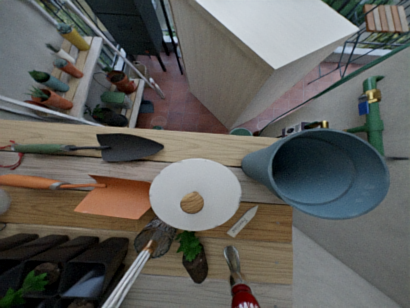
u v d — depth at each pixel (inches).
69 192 7.16
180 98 44.45
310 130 3.41
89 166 7.40
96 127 7.80
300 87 45.46
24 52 19.83
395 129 10.13
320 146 4.35
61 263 5.11
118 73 32.59
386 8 28.12
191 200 2.83
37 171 7.34
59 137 7.68
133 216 5.70
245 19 14.73
